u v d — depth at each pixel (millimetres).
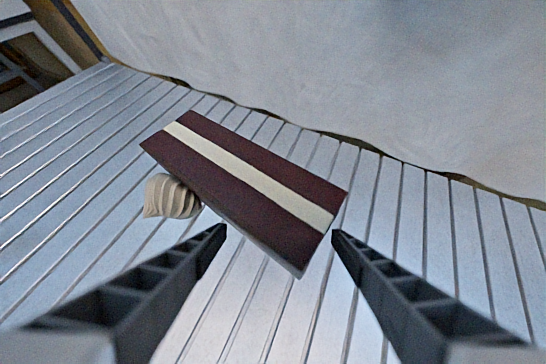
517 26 234
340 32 313
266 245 69
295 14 323
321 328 292
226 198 81
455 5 251
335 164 462
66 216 367
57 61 1330
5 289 302
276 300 309
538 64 248
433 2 256
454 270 352
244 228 73
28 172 415
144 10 462
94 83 592
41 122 496
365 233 386
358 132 492
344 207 415
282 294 313
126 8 473
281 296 312
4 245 337
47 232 350
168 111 538
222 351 274
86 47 1055
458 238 376
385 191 427
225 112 546
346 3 280
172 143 104
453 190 436
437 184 443
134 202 388
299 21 327
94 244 343
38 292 301
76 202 383
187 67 534
